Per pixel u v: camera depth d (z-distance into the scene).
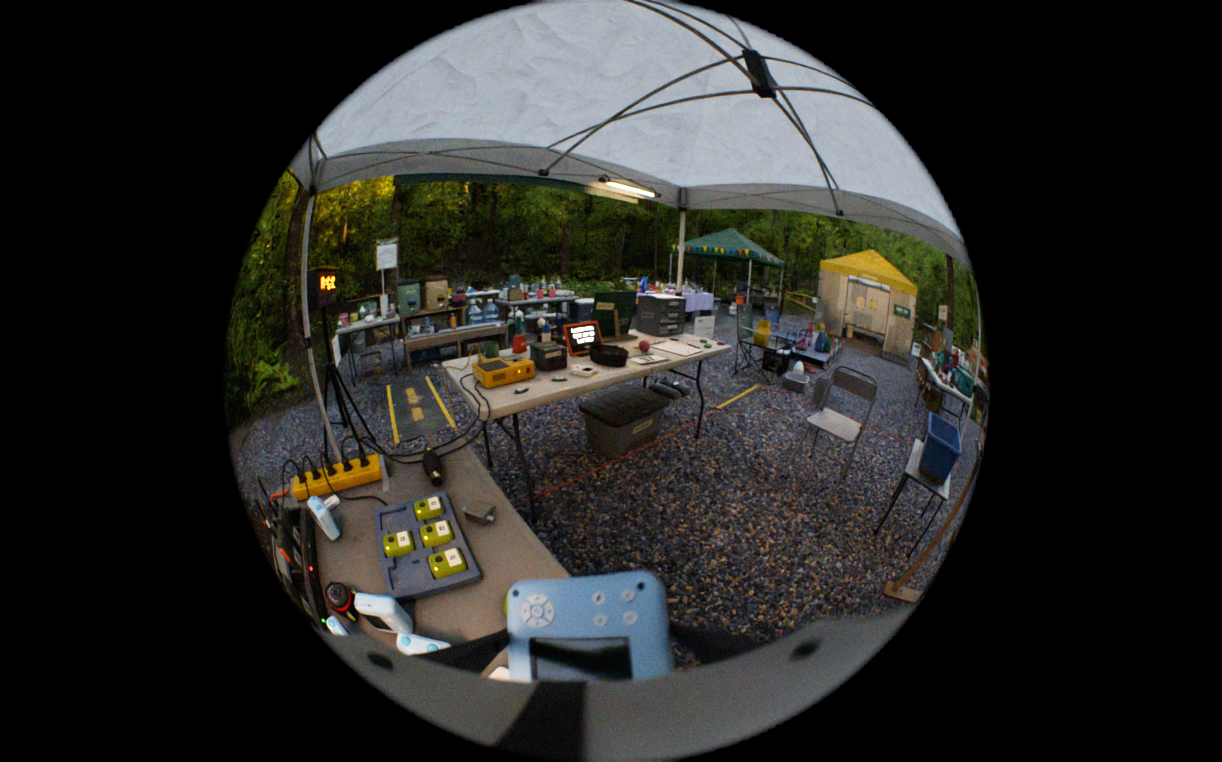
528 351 1.848
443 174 1.348
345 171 0.905
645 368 1.620
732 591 1.101
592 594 0.134
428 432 2.260
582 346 1.795
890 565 0.914
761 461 2.083
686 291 6.803
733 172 2.011
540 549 0.549
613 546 1.397
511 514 0.634
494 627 0.368
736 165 1.900
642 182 2.265
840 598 0.877
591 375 1.470
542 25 0.574
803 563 1.167
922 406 2.933
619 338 2.154
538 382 1.383
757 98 1.104
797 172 1.598
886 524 1.230
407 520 0.545
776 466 2.014
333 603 0.244
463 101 0.981
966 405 2.834
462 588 0.431
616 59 0.938
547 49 0.781
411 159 1.169
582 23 0.610
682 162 2.128
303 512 0.404
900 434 2.259
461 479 0.727
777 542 1.344
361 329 2.949
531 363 1.399
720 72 1.037
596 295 1.969
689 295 6.745
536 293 4.705
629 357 1.785
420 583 0.405
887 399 3.200
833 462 1.988
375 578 0.385
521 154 1.585
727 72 1.007
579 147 1.738
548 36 0.678
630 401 2.281
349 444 1.932
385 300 3.360
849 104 0.619
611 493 1.785
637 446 2.253
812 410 2.894
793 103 0.970
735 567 1.233
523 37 0.640
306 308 1.016
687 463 2.089
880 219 1.307
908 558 0.869
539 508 1.626
